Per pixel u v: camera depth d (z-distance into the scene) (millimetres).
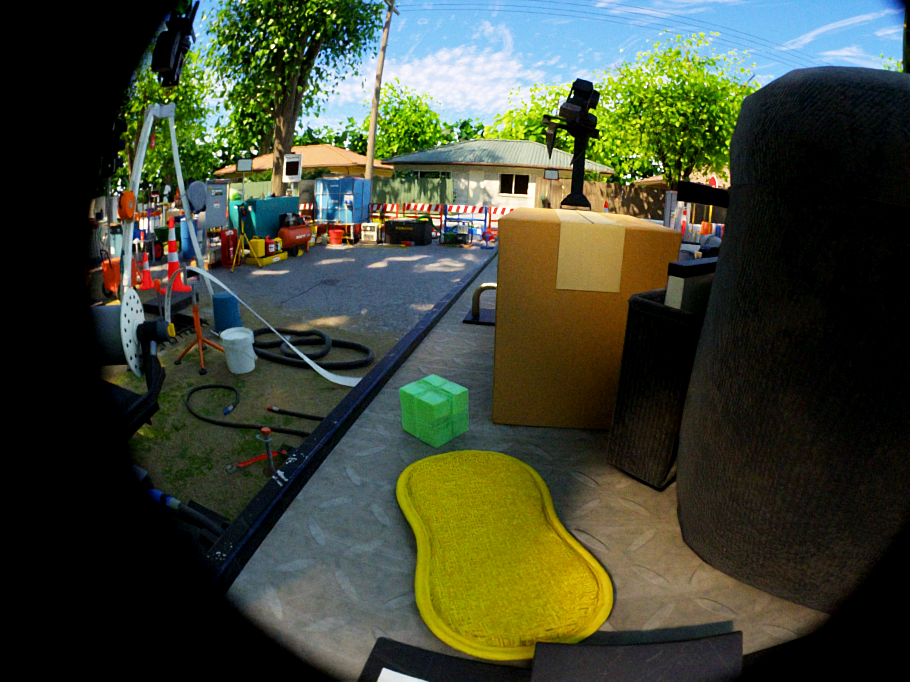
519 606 139
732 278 166
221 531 403
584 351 324
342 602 134
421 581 153
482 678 103
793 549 125
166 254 5437
